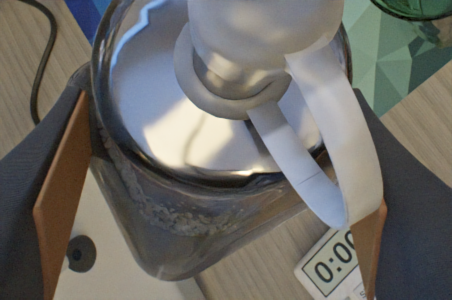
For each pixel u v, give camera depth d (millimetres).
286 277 548
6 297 88
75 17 682
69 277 578
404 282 94
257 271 559
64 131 121
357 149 52
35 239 101
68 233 119
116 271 560
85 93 135
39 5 642
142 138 82
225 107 78
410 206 102
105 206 575
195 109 82
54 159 112
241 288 562
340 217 65
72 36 680
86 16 676
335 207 67
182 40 79
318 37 51
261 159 82
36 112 678
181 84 78
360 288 500
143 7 85
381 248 106
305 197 71
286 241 553
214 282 573
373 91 544
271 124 78
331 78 51
